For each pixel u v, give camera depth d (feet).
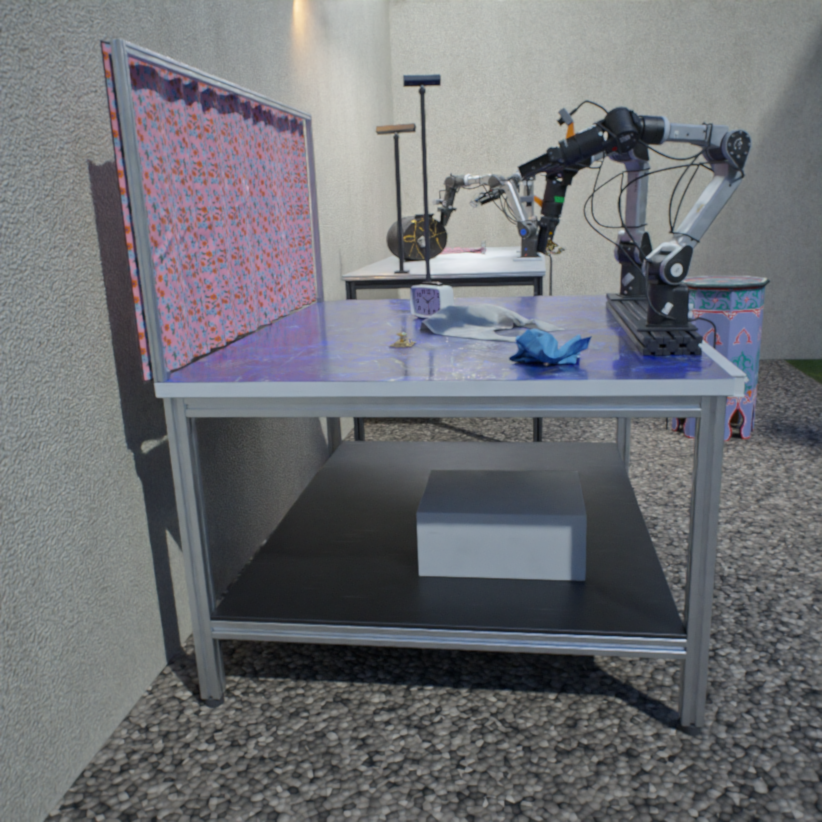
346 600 5.754
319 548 6.649
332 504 7.619
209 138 6.194
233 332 6.638
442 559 6.021
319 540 6.808
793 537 8.277
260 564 6.393
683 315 5.571
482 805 4.780
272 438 9.001
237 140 6.707
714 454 4.780
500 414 4.904
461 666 6.218
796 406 13.234
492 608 5.559
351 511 7.426
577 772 5.023
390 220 16.437
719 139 5.363
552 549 5.870
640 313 6.400
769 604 6.961
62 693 4.983
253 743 5.418
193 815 4.793
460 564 6.011
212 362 5.751
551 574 5.925
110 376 5.541
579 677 6.014
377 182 15.051
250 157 7.081
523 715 5.598
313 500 7.743
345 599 5.769
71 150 5.066
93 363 5.326
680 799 4.765
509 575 5.977
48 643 4.837
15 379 4.522
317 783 5.018
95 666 5.359
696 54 15.583
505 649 5.343
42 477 4.774
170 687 6.096
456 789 4.919
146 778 5.123
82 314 5.194
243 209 6.843
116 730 5.612
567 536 5.825
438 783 4.976
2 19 4.404
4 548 4.432
